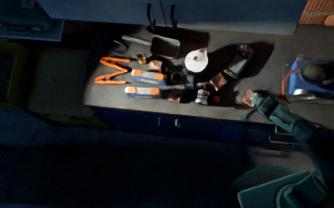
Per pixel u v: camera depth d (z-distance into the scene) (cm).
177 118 206.1
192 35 196.2
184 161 274.1
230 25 144.3
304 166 264.8
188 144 276.2
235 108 185.2
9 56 249.5
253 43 191.9
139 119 221.9
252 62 190.1
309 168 264.2
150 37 198.4
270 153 268.9
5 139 291.6
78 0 140.3
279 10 129.3
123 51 198.5
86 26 227.6
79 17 154.1
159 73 184.1
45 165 284.4
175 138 278.0
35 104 230.8
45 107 230.1
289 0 122.5
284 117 142.2
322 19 185.2
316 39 188.9
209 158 272.7
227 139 249.5
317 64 167.3
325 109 182.0
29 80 247.3
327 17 183.3
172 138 278.2
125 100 193.3
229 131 222.8
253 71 189.2
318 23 189.5
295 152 267.2
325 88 170.2
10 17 171.3
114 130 283.9
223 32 194.7
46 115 243.4
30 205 279.9
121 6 140.6
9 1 172.7
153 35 198.4
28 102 232.9
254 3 126.9
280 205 155.8
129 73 195.8
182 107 189.5
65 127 288.4
